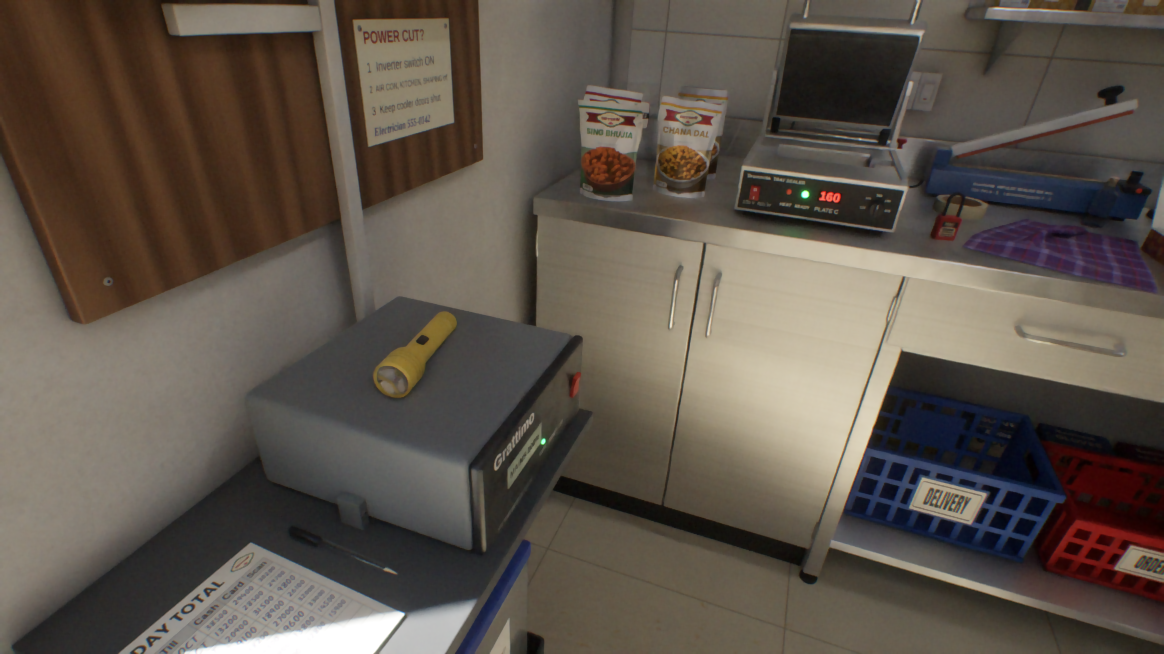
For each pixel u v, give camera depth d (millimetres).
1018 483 1307
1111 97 1246
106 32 488
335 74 703
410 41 841
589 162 1250
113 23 491
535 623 1382
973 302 1081
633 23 1646
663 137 1294
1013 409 1763
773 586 1502
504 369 724
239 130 621
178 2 536
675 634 1375
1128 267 1060
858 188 1116
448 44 927
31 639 543
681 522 1636
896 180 1123
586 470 1604
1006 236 1180
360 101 777
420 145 918
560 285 1370
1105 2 1187
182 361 638
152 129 538
